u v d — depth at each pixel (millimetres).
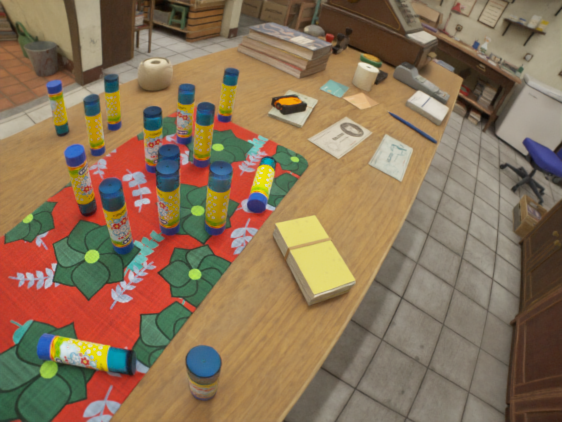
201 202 433
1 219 333
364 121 698
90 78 2340
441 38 3158
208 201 364
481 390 1246
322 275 366
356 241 447
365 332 1394
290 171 516
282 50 776
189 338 308
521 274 1868
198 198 437
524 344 1310
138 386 259
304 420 1072
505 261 1934
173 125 538
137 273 341
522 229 2138
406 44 981
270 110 639
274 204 459
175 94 616
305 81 779
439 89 962
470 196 2369
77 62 2166
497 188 2604
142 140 495
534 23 2904
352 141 625
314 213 467
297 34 813
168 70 596
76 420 219
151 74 582
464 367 1328
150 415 243
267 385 291
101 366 243
